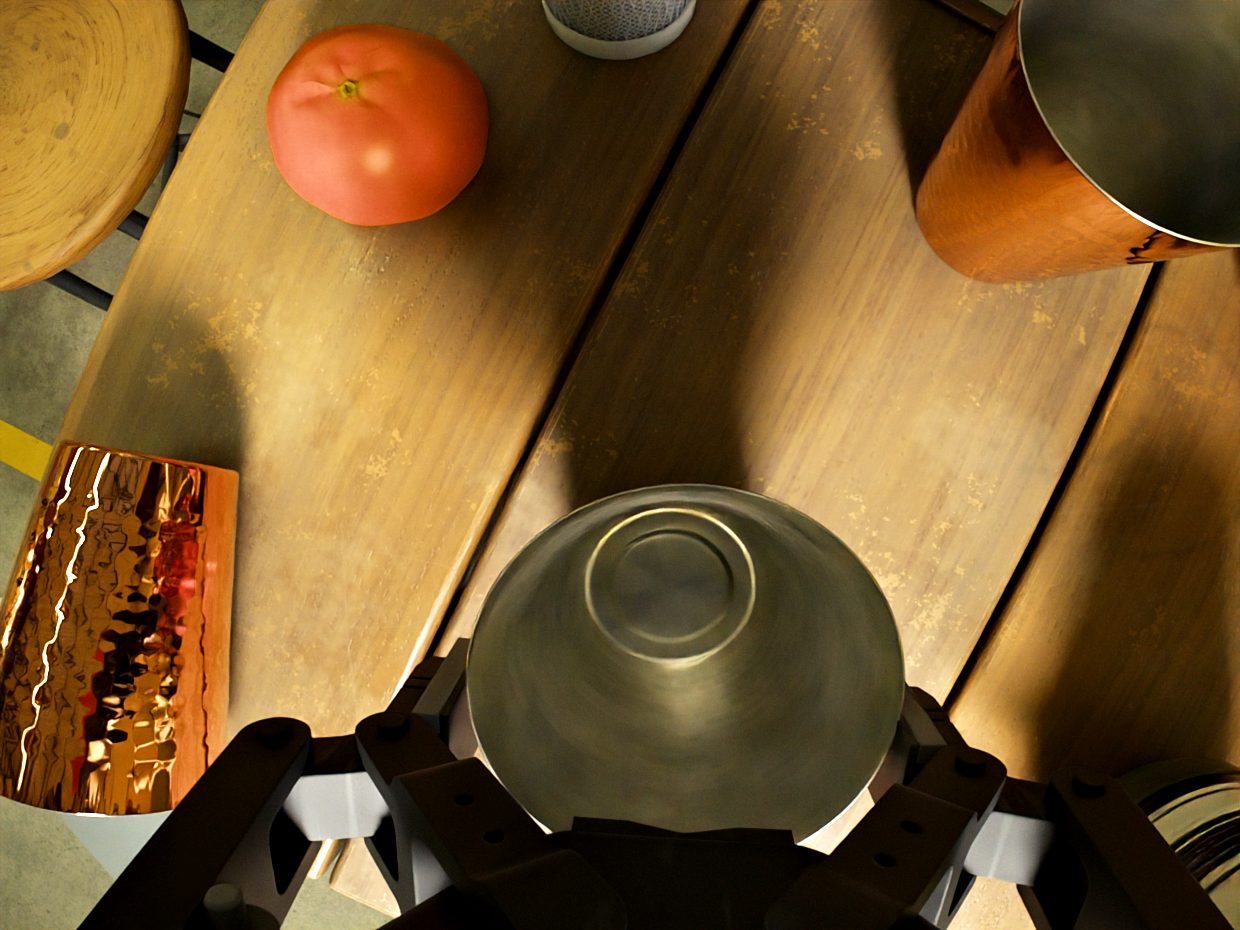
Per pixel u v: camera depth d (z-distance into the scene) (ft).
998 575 0.777
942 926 0.347
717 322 0.783
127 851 2.972
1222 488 0.760
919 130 0.763
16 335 3.763
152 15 1.599
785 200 0.774
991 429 0.772
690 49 0.772
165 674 0.649
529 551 0.477
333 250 0.801
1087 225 0.482
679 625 0.792
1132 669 0.773
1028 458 0.771
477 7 0.782
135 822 2.962
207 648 0.696
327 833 0.394
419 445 0.804
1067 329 0.763
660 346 0.787
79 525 0.626
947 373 0.772
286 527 0.815
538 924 0.246
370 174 0.649
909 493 0.779
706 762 0.590
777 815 0.491
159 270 0.812
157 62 1.602
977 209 0.598
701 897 0.297
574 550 0.669
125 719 0.619
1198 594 0.765
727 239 0.779
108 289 3.722
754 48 0.769
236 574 0.820
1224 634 0.765
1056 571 0.774
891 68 0.762
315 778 0.385
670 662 0.794
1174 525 0.764
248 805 0.331
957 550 0.779
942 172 0.642
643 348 0.788
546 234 0.788
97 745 0.602
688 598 0.790
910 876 0.284
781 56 0.768
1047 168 0.460
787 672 0.638
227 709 0.748
